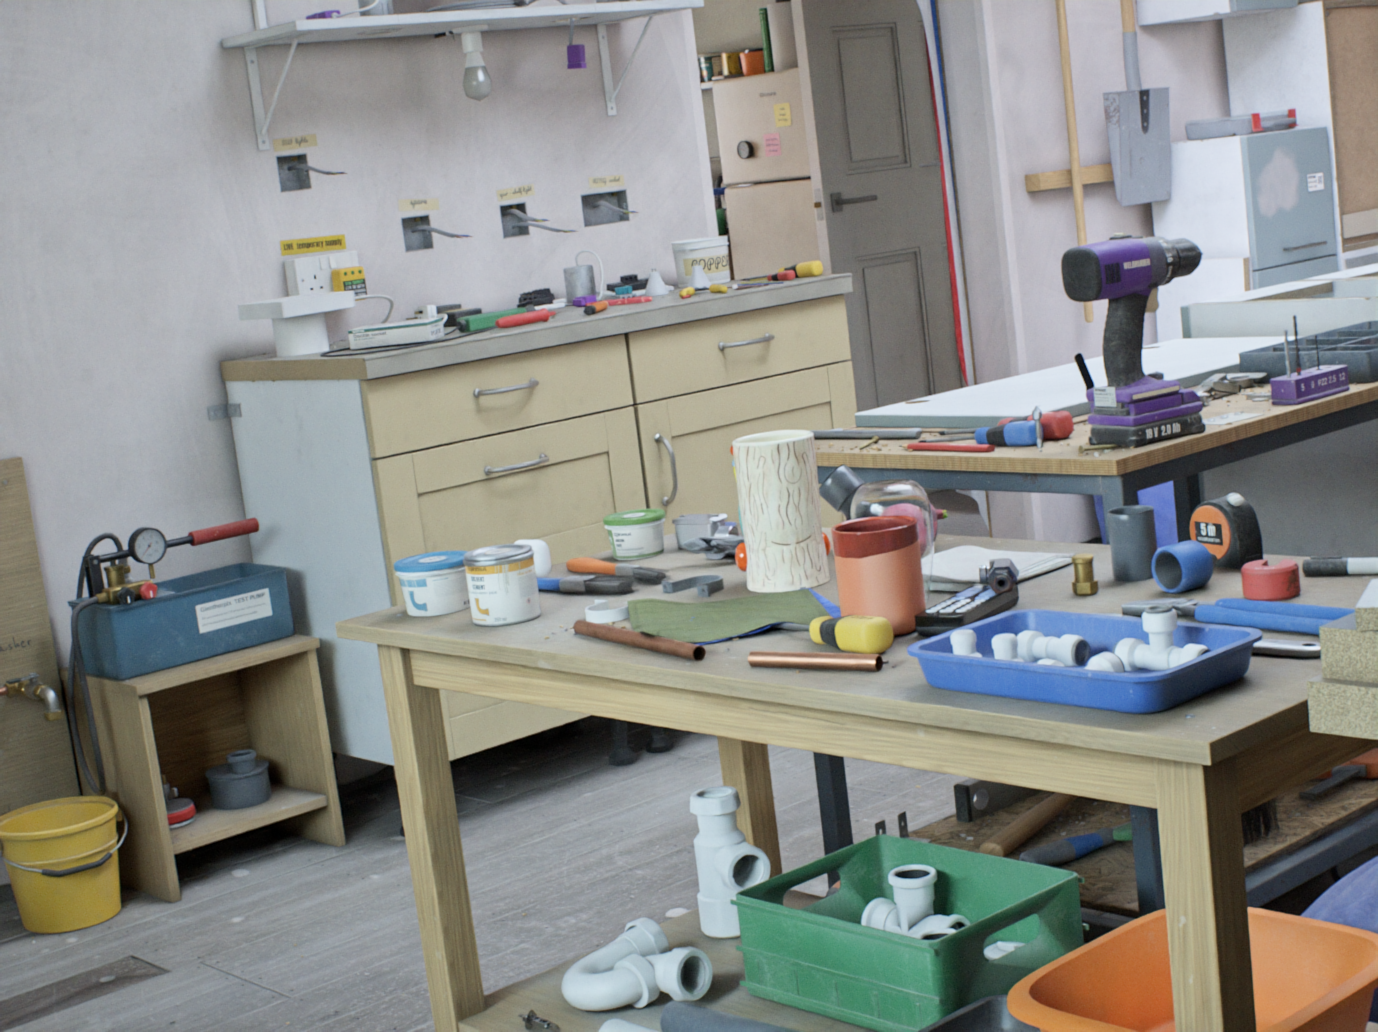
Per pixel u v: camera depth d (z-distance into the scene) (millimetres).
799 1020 2370
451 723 4015
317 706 4042
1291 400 2672
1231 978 1668
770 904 2397
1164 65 6134
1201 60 6247
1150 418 2489
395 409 3905
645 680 2050
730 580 2410
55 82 3966
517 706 4113
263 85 4251
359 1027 3175
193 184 4161
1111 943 2199
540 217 4711
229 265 4220
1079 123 5895
